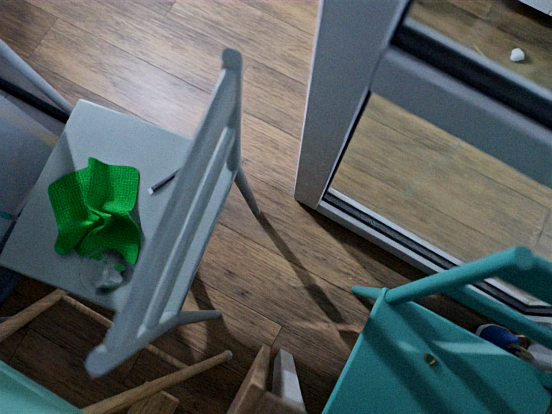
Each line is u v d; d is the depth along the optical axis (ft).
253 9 4.618
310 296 3.990
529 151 1.484
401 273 4.054
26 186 3.033
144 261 1.258
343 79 1.720
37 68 4.416
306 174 3.195
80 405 3.741
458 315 3.983
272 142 4.299
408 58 1.454
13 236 2.562
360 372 2.447
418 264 3.845
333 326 3.937
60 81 4.390
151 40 4.512
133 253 2.530
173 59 4.470
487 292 3.685
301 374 3.842
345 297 3.995
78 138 2.703
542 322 3.384
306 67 4.484
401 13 1.301
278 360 3.365
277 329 3.920
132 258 2.525
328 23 1.446
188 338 3.885
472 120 1.503
